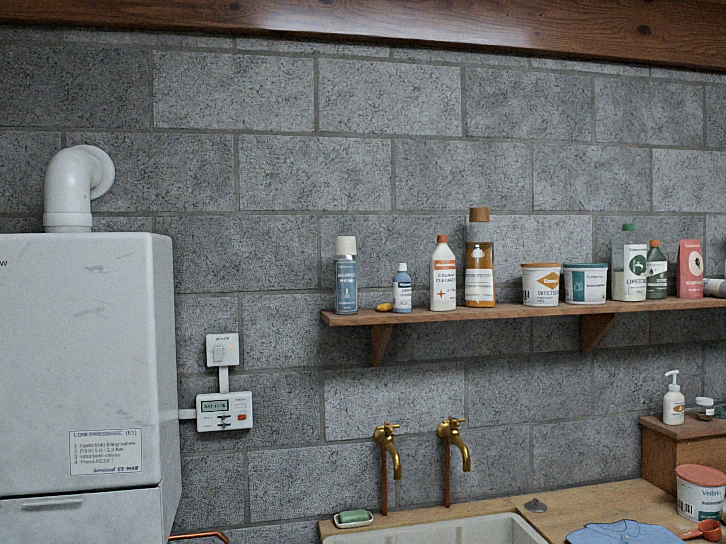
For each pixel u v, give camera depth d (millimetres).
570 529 1439
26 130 1329
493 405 1628
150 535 1121
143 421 1110
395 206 1540
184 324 1429
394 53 1521
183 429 1438
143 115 1386
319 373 1512
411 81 1535
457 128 1570
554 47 1587
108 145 1371
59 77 1339
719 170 1775
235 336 1427
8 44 1312
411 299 1560
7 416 1054
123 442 1103
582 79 1652
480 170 1590
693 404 1789
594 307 1478
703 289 1671
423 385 1577
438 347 1583
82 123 1355
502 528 1535
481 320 1609
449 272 1434
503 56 1592
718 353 1800
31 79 1325
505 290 1622
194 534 1375
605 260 1692
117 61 1367
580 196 1663
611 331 1706
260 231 1461
